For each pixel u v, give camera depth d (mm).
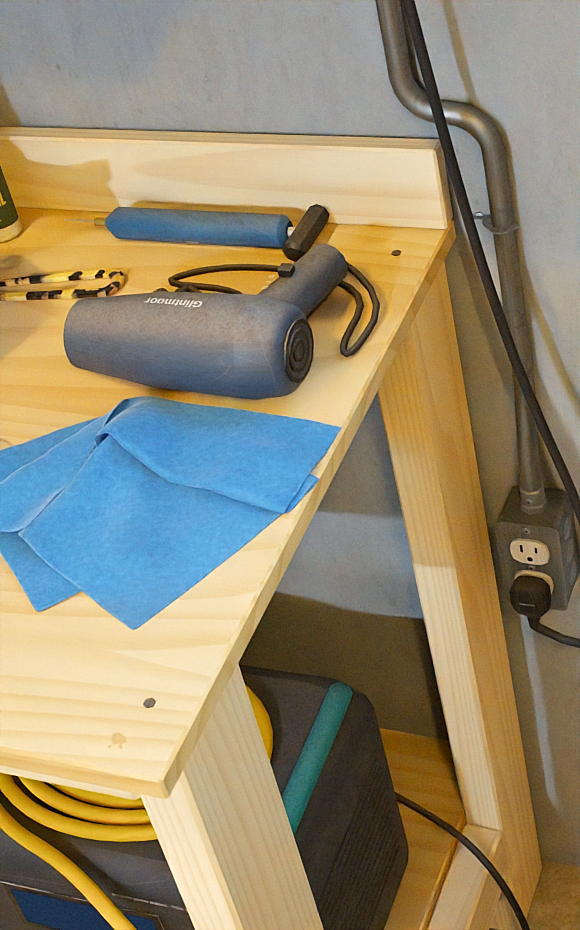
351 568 1598
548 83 1159
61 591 1028
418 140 1221
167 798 974
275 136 1266
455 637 1453
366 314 1190
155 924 1363
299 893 1142
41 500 1088
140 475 1089
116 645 988
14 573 1049
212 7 1217
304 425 1104
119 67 1286
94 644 992
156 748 922
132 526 1053
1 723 958
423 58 1119
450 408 1337
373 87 1214
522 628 1567
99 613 1011
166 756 916
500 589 1540
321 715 1373
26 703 966
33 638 1006
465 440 1384
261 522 1043
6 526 1079
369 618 1640
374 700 1731
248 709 1028
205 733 974
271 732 1407
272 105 1258
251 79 1248
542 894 1785
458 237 1279
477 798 1609
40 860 1376
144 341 1123
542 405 1366
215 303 1112
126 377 1153
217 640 975
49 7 1271
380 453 1474
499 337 1333
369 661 1688
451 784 1670
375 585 1602
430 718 1717
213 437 1109
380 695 1721
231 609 992
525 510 1407
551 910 1768
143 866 1342
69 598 1026
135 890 1346
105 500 1080
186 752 930
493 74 1170
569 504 1416
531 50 1146
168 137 1296
